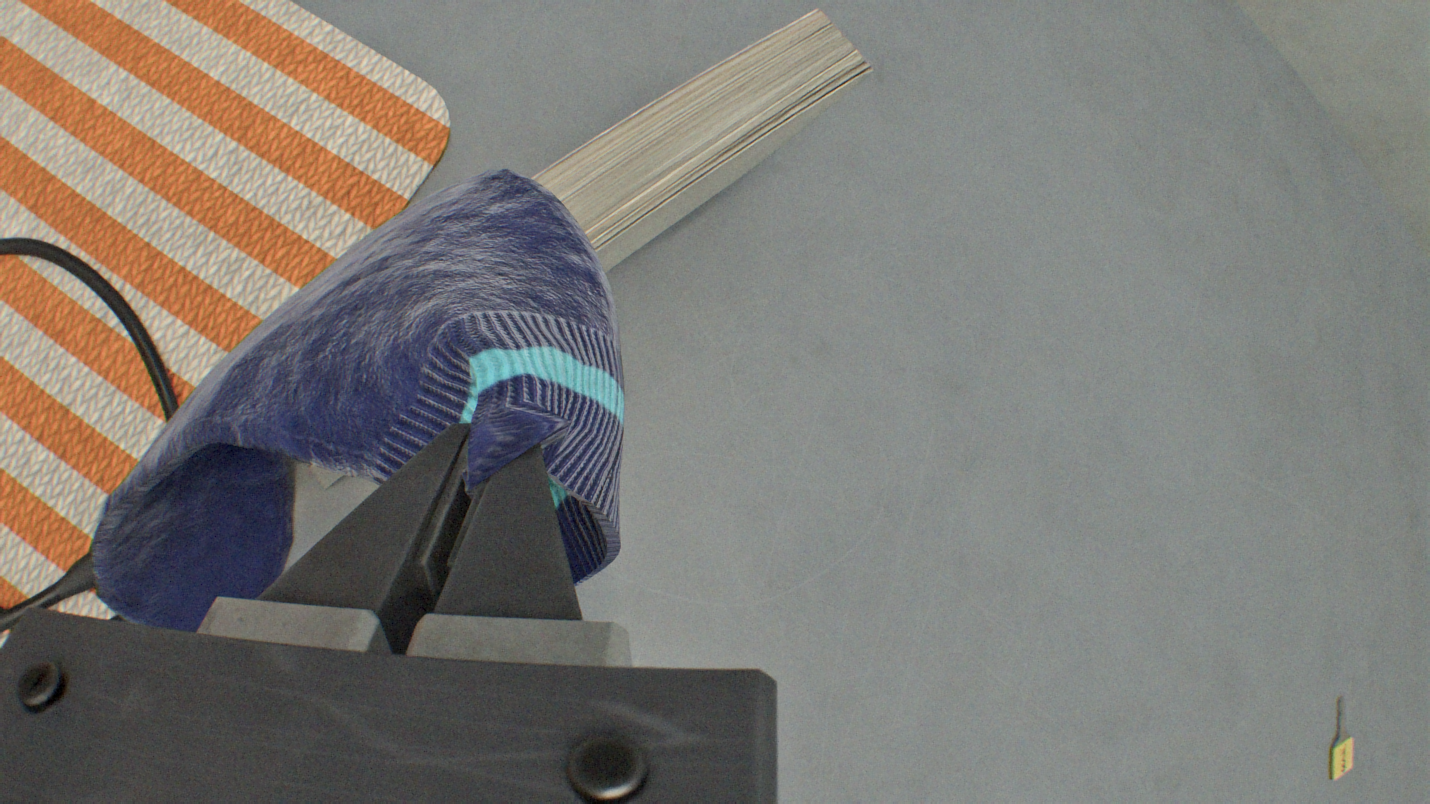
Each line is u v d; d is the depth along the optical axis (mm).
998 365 375
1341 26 907
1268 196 484
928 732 336
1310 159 517
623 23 331
